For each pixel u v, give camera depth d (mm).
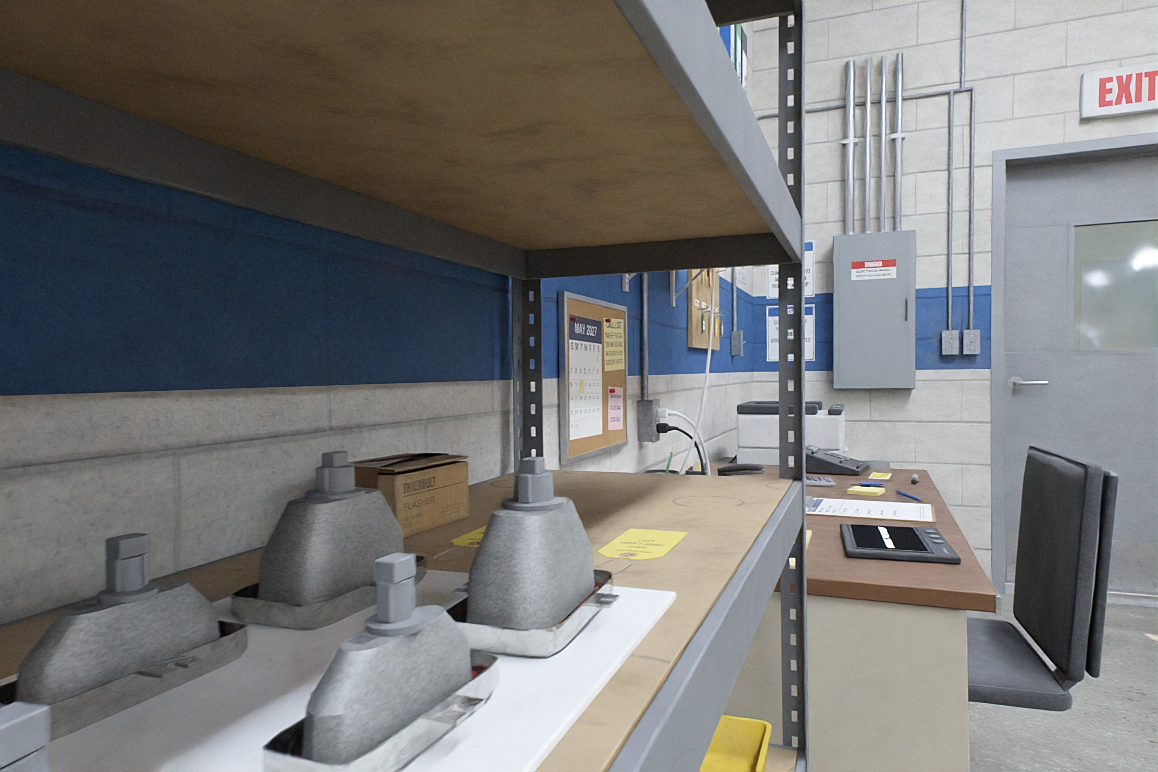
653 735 349
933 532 1493
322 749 291
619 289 1896
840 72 3937
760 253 1152
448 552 701
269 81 538
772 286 4075
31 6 433
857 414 3947
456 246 1073
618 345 1836
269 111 598
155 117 613
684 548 706
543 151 709
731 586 585
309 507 505
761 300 4100
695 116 477
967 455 3778
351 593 498
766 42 4060
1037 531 1757
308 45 480
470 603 447
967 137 3745
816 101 3980
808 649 1254
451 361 1128
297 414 824
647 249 1213
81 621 362
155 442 663
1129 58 3519
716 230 1120
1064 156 3654
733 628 548
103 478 619
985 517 3758
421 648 333
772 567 771
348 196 852
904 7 3829
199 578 627
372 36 467
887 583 1203
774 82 4050
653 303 2198
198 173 664
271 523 789
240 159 707
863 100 3902
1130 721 2413
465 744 328
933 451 3829
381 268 967
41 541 575
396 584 330
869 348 3800
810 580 1240
